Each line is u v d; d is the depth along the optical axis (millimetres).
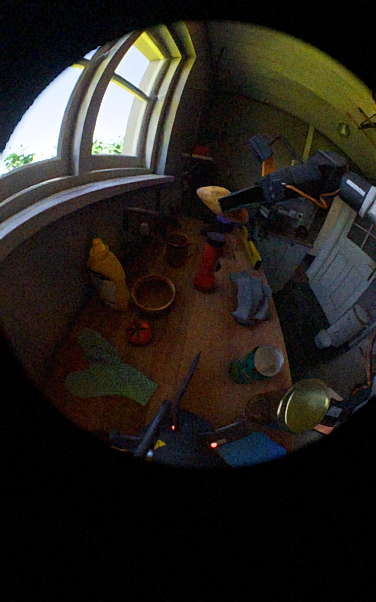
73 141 140
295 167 163
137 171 434
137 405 94
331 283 1425
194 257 529
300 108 610
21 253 57
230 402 135
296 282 1944
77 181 190
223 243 316
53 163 120
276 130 944
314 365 707
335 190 145
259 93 651
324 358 747
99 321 215
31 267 79
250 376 138
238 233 847
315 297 1667
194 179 1328
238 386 168
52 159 113
